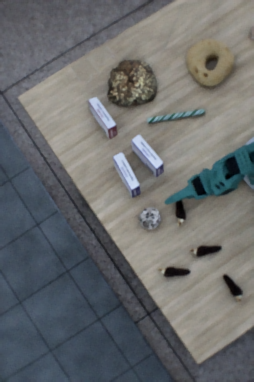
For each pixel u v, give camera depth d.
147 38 1.464
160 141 1.394
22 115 2.362
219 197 1.353
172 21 1.473
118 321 2.136
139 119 1.411
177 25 1.470
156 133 1.400
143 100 1.402
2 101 2.383
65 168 1.390
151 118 1.397
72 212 2.251
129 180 1.310
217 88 1.421
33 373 2.102
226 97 1.413
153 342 2.114
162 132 1.399
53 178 2.289
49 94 1.440
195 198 1.253
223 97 1.414
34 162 2.309
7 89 2.395
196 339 1.276
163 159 1.383
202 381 2.068
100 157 1.392
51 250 2.215
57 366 2.105
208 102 1.413
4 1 2.506
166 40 1.460
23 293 2.179
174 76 1.434
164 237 1.337
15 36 2.456
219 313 1.287
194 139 1.391
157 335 2.119
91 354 2.110
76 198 2.264
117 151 1.394
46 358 2.114
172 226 1.342
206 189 1.240
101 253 2.206
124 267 2.188
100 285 2.172
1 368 2.112
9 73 2.413
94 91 1.435
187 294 1.302
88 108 1.425
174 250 1.328
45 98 1.438
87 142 1.403
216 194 1.236
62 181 2.284
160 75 1.437
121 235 1.343
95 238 2.221
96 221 2.237
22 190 2.279
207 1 1.484
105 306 2.152
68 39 2.438
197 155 1.381
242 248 1.321
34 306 2.165
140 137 1.333
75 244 2.216
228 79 1.425
